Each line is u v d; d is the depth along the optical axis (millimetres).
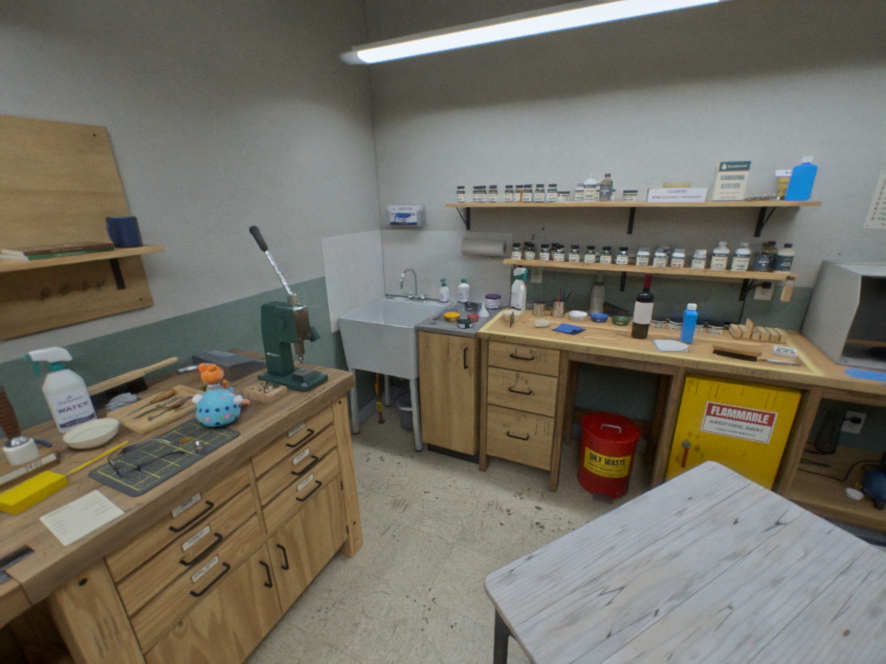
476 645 1467
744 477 1642
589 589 1190
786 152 1807
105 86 1317
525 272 2249
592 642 1050
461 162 2441
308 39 2044
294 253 2142
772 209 1890
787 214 1872
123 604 948
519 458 2235
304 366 1666
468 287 2602
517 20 1596
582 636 1064
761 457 1727
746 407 1691
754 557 1284
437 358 2245
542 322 2094
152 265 1516
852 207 1771
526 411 2135
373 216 2737
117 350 1446
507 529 1970
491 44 2172
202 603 1141
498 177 2376
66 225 1258
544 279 2450
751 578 1215
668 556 1292
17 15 1118
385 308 2876
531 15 1569
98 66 1294
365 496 2201
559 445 2105
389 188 2702
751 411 1688
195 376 1589
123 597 943
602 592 1180
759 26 1718
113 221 1276
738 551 1306
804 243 1879
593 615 1116
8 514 905
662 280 2179
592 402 2567
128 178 1409
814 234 1854
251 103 1801
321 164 2237
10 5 1104
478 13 2152
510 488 2243
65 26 1211
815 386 1549
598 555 1300
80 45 1247
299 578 1510
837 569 1240
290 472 1394
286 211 2058
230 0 1655
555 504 2123
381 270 2903
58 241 1246
